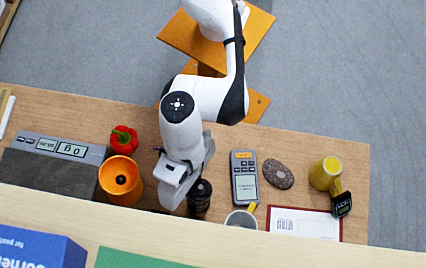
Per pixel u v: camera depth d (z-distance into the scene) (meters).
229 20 0.945
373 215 2.231
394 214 2.241
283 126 2.396
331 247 0.636
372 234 2.190
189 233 0.630
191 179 1.049
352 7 2.774
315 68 2.562
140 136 1.348
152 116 1.377
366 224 1.288
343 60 2.601
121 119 1.366
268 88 2.484
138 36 2.560
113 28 2.571
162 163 0.962
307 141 1.382
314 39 2.645
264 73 2.521
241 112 0.936
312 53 2.603
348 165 1.360
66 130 1.337
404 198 2.280
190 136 0.889
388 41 2.688
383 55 2.641
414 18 2.787
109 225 0.625
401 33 2.724
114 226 0.625
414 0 2.853
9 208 0.622
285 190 1.313
